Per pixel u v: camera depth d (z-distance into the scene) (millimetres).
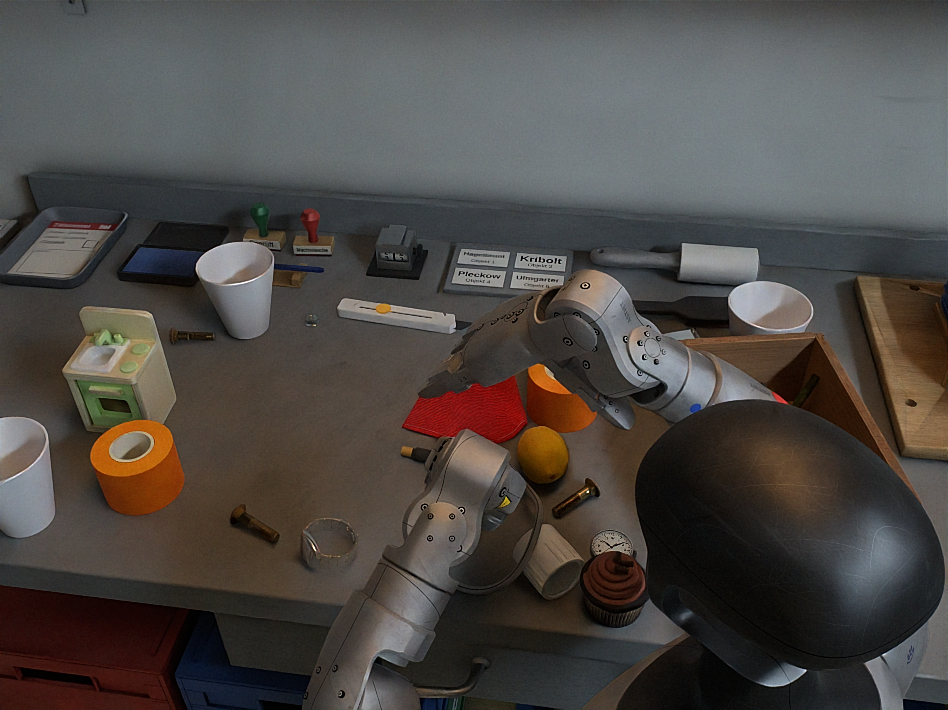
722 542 414
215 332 1206
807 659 399
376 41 1217
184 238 1374
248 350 1178
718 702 503
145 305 1253
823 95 1175
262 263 1189
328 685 642
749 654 492
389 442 1050
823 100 1179
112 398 1029
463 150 1299
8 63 1318
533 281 1270
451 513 671
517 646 885
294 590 898
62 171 1422
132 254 1325
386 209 1346
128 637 1146
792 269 1303
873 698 538
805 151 1226
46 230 1384
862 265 1288
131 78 1304
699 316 1191
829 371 1002
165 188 1379
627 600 838
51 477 943
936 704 1548
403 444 1047
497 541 941
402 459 1030
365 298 1260
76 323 1224
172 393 1095
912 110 1171
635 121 1234
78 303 1258
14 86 1340
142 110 1334
